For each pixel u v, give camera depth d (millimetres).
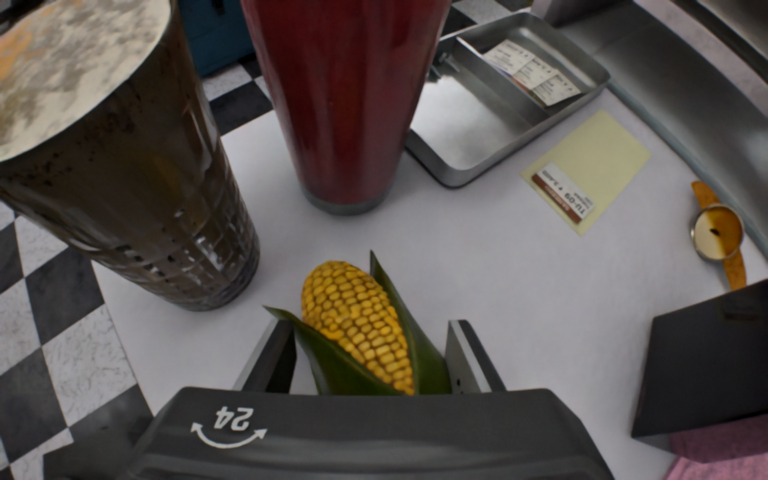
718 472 154
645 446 169
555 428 69
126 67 75
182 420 72
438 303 204
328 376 138
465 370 116
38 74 75
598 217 234
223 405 77
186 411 74
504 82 263
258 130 252
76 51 79
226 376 181
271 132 252
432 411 77
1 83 76
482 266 215
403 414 76
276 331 135
